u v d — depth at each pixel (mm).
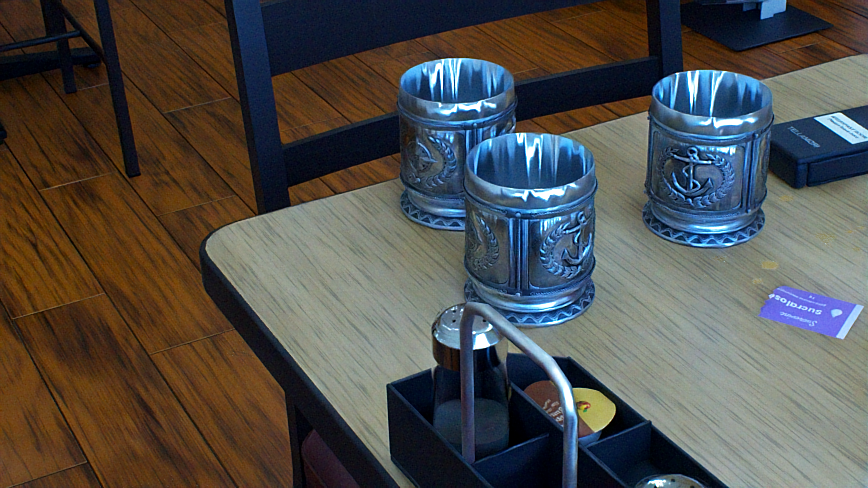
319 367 827
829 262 912
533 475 716
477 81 985
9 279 2372
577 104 1277
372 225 969
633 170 1028
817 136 1012
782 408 782
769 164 1018
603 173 1025
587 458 683
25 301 2312
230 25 1111
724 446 755
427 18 1194
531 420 722
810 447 752
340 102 2942
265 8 1108
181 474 1923
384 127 1195
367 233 960
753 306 870
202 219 2531
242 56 1106
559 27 3262
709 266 911
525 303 858
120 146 2793
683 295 883
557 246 834
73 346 2196
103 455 1963
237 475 1918
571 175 878
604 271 910
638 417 740
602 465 674
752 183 918
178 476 1920
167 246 2452
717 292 885
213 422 2021
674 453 719
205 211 2556
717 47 3136
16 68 3045
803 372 810
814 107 1110
